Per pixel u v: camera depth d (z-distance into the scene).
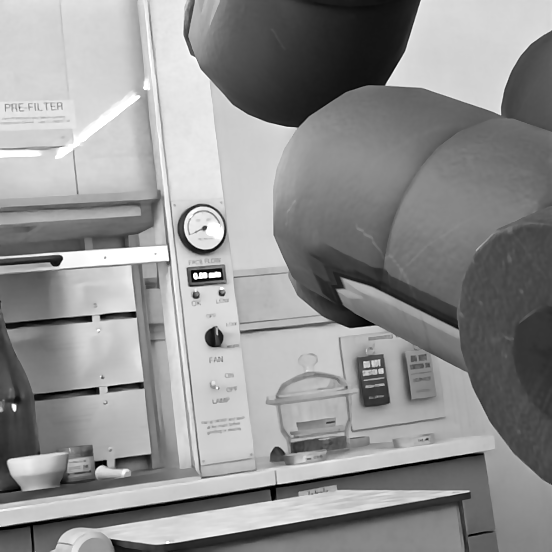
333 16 0.106
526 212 0.079
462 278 0.079
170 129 2.857
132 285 3.307
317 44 0.107
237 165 3.613
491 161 0.082
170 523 2.012
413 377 3.642
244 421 2.770
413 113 0.089
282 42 0.108
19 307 3.181
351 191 0.087
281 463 2.938
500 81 4.025
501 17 4.082
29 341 3.172
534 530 3.722
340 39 0.107
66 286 3.240
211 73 0.113
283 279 3.541
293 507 2.017
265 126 3.674
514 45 4.077
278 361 3.530
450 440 2.960
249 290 3.495
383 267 0.085
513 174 0.081
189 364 2.751
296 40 0.107
